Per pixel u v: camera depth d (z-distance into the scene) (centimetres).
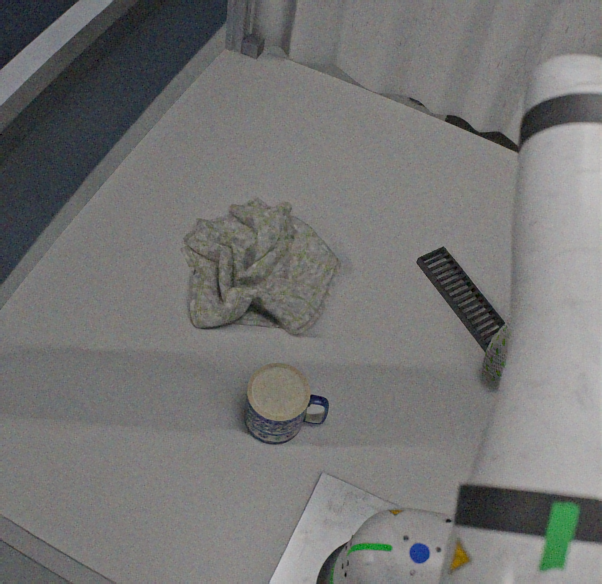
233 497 98.4
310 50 149.5
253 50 149.7
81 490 95.9
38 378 104.4
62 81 238.4
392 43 138.5
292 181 132.5
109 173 226.6
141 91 250.0
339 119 143.5
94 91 247.6
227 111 141.0
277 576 91.9
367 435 106.2
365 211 130.6
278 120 141.2
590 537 34.1
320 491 99.4
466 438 107.8
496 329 117.8
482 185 138.3
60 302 112.2
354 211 130.2
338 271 121.0
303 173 133.9
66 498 94.9
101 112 241.9
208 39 271.0
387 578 70.1
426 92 146.9
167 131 136.0
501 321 118.9
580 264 40.1
